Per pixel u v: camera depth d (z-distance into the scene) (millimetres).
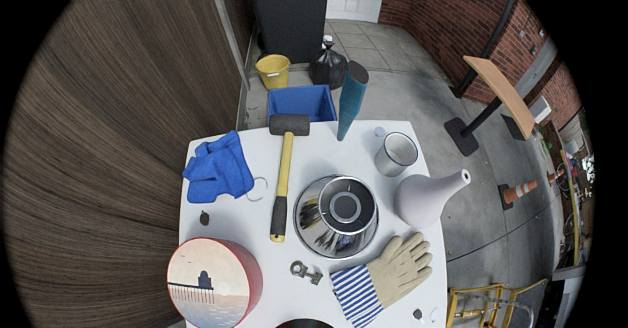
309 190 386
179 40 458
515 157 1186
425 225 312
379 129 468
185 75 558
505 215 1017
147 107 381
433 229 380
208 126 796
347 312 320
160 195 456
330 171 439
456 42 1117
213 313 267
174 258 300
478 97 1364
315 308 349
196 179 423
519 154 1195
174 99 510
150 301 325
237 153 466
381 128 469
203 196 435
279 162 453
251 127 1382
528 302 272
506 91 564
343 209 410
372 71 1546
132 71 285
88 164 202
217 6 685
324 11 1021
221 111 953
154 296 347
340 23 1955
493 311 687
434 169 1199
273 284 369
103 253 223
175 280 287
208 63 736
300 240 389
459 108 1393
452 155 1228
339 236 299
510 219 995
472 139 1253
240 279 286
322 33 1256
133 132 339
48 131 82
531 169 1115
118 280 245
